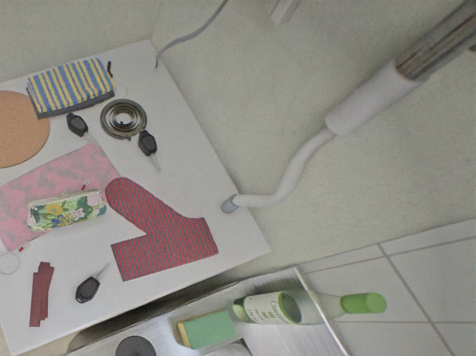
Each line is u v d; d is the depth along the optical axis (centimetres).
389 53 19.2
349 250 27.0
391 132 20.7
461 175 18.1
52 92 37.2
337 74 22.5
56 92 37.2
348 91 22.2
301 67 24.9
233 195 32.5
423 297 22.3
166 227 33.2
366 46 20.2
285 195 26.0
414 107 19.0
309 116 25.8
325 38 22.4
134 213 33.8
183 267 32.6
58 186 34.6
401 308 24.2
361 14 19.8
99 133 36.8
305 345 36.0
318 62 23.5
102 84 37.7
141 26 41.9
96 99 37.2
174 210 34.1
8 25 34.9
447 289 20.7
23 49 38.4
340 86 22.6
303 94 25.6
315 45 23.2
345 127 19.4
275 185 32.4
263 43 27.4
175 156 36.2
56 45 39.7
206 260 32.9
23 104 37.5
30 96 37.5
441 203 19.5
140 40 44.1
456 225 19.0
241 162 36.1
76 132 35.9
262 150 32.3
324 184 26.9
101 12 37.7
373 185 23.0
